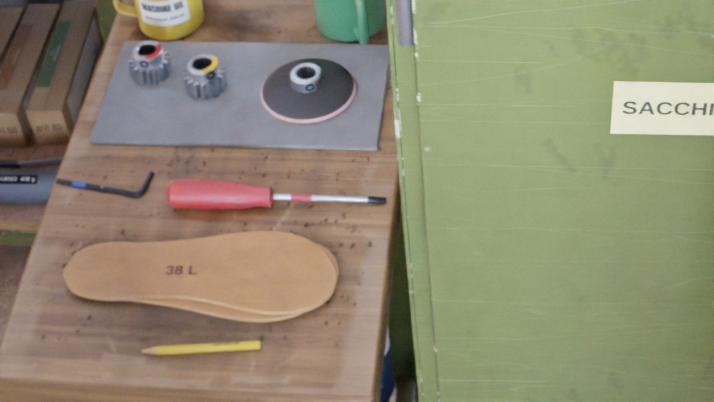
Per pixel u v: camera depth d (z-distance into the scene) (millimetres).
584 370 1043
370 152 1337
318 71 1375
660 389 1062
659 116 860
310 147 1334
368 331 1172
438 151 879
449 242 939
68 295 1181
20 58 2272
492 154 882
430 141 873
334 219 1269
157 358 1136
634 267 960
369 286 1210
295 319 1177
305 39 1463
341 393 1121
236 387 1119
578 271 962
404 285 1805
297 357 1146
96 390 1112
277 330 1167
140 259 1207
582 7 800
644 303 988
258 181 1301
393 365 1927
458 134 869
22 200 2098
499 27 810
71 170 1299
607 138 873
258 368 1135
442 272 961
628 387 1060
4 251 2303
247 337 1159
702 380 1055
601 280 969
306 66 1381
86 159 1312
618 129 867
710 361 1038
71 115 2236
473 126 864
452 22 806
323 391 1121
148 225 1251
